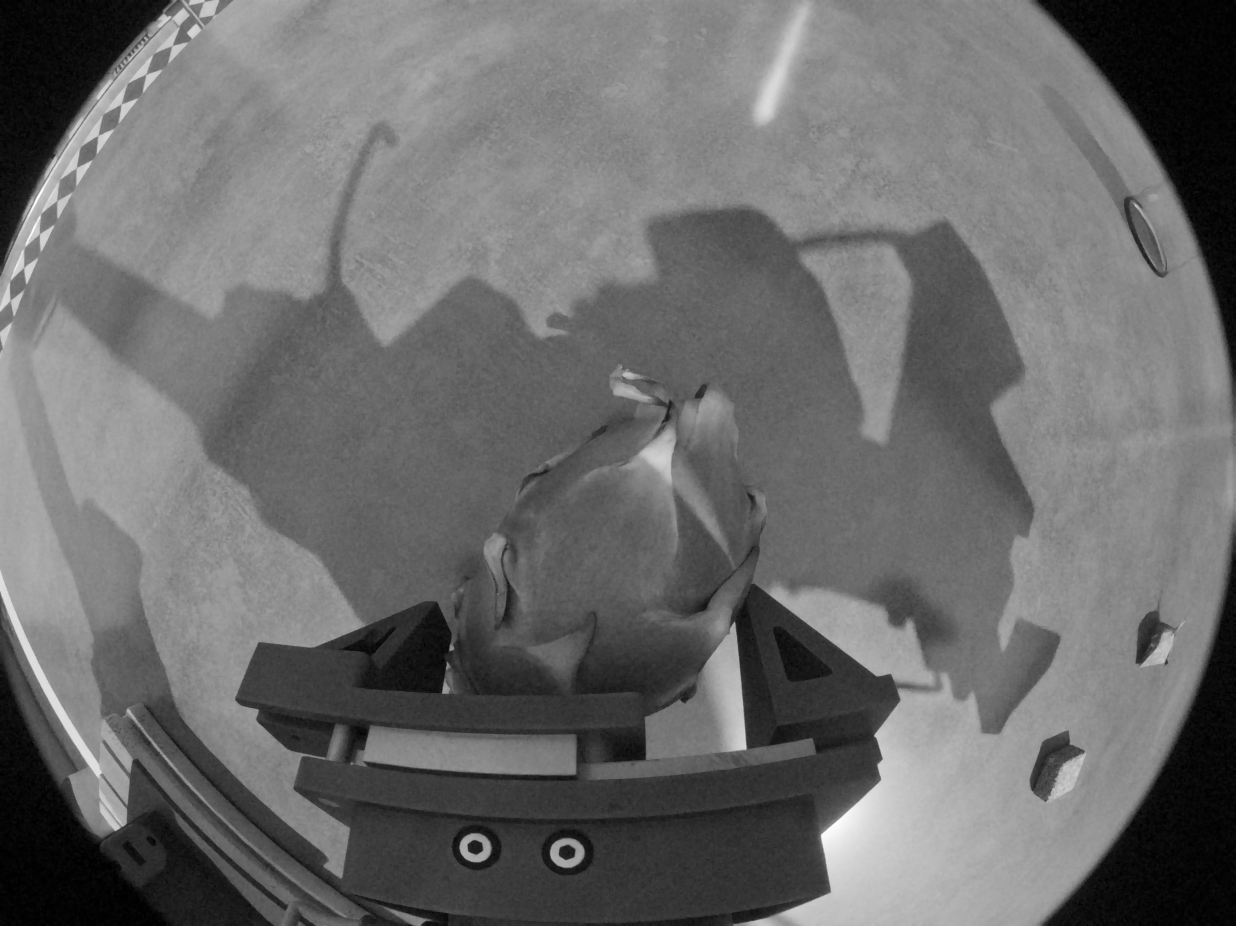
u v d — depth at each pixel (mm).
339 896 177
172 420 194
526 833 69
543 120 201
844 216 199
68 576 190
